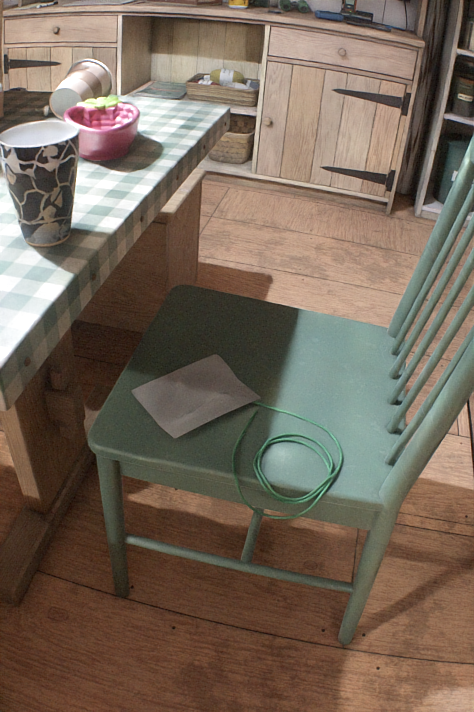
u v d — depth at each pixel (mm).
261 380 896
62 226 578
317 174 2456
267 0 2265
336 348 974
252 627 1035
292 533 1211
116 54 2286
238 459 771
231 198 2479
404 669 974
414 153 2583
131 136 778
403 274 2099
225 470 754
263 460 773
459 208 842
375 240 2291
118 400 837
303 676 960
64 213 568
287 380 901
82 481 1268
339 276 2043
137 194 697
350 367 938
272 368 920
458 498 1310
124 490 1261
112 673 934
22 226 569
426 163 2403
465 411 1549
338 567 1152
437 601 1094
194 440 790
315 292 1947
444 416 621
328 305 1893
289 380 902
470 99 2166
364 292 1975
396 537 1217
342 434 821
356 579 870
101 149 752
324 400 873
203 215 2328
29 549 1052
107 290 1482
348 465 777
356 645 1015
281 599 1086
